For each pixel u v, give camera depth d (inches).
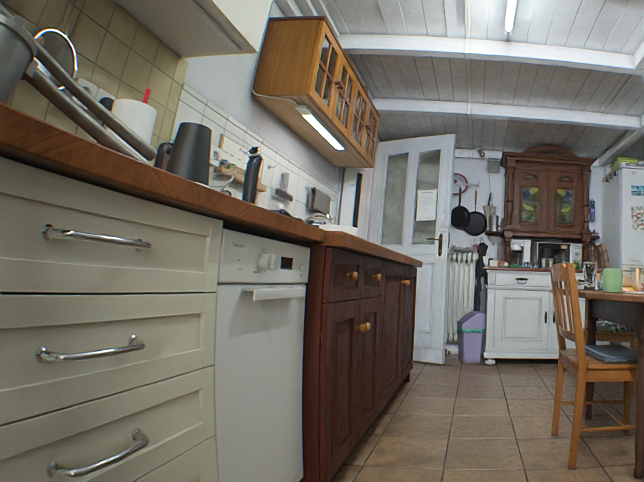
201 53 44.01
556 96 116.20
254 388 31.99
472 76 105.75
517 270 140.76
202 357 24.57
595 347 71.69
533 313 141.05
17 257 10.81
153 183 18.02
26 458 9.86
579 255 151.93
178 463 20.58
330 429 44.47
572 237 155.54
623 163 146.56
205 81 50.46
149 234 19.74
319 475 41.79
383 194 150.11
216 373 26.42
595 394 103.05
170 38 39.60
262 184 70.32
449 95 117.61
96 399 14.84
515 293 140.85
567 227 155.80
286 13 70.45
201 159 23.70
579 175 159.00
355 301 55.25
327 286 44.66
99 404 14.87
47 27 22.74
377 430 71.19
